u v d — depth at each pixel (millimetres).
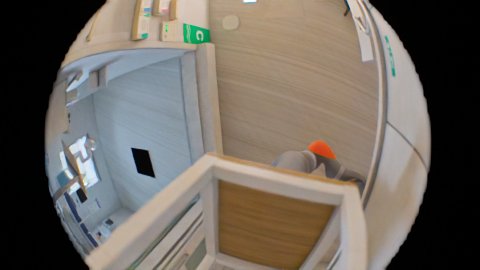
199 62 1847
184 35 1595
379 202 407
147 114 2889
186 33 1616
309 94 1928
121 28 882
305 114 2026
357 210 285
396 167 327
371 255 315
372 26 320
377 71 1480
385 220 321
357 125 1821
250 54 1995
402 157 294
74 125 3009
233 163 444
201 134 2141
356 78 1640
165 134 2880
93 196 3629
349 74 1660
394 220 261
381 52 349
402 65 229
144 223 243
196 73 1906
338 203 352
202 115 2063
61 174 1760
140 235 223
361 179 968
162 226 277
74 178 1052
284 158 747
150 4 971
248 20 1832
